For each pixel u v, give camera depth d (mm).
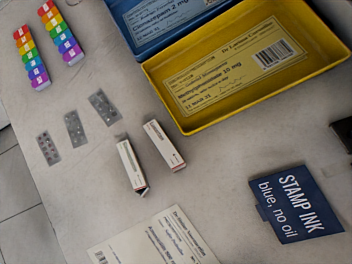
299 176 466
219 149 537
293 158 483
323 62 471
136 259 593
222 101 538
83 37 697
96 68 674
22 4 800
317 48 476
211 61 550
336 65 451
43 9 733
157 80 599
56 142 710
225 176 529
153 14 612
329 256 451
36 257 1686
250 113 518
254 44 518
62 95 713
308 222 456
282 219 472
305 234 456
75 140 680
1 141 1888
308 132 476
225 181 528
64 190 689
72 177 681
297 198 465
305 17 470
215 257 524
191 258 544
